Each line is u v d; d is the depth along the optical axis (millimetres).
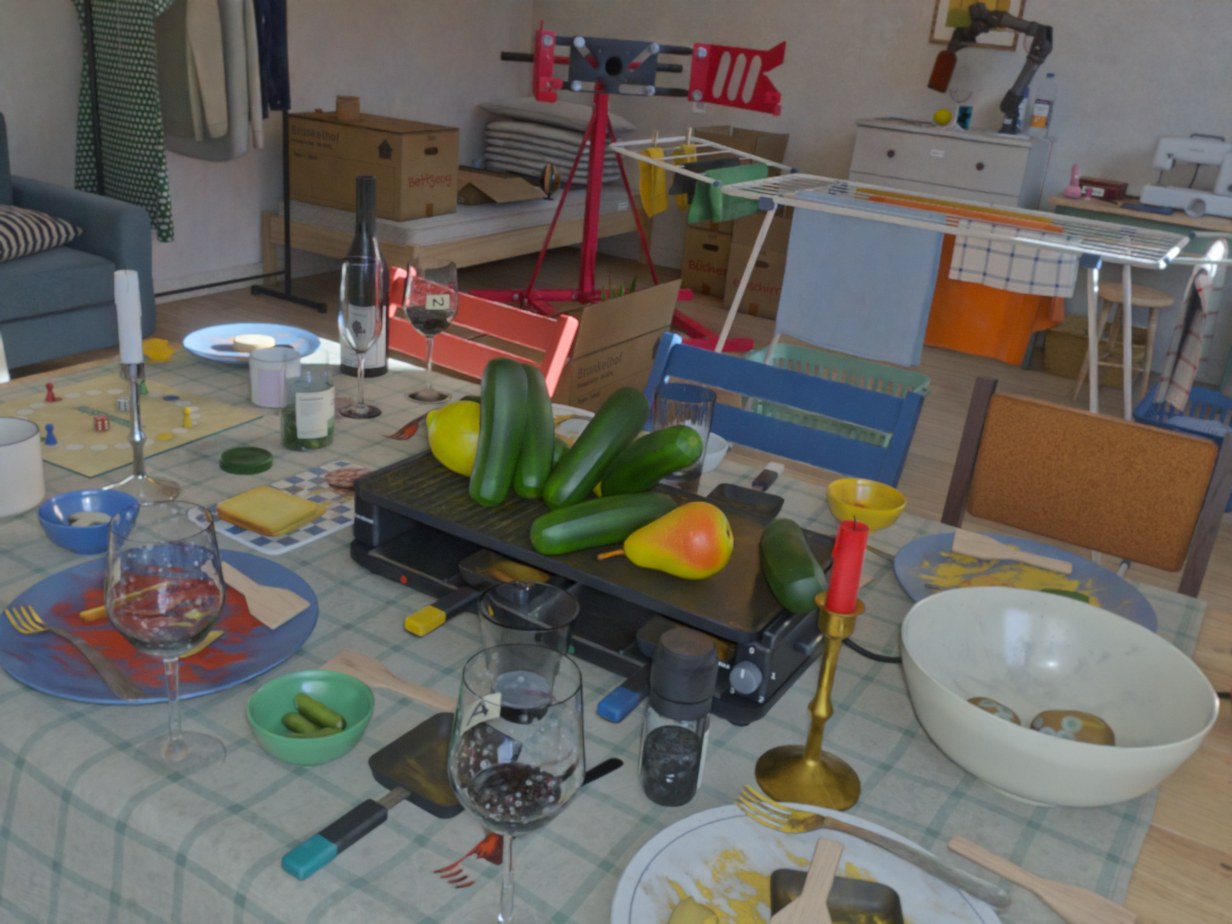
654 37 5999
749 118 5838
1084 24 4903
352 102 4761
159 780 822
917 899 759
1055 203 4665
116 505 1175
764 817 816
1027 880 802
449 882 746
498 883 758
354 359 1707
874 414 1676
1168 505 1572
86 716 887
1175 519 1573
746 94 5812
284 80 4273
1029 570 1270
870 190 3146
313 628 1000
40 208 3729
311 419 1411
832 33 5494
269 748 829
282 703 887
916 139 4946
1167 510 1574
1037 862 827
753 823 810
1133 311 5109
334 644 1020
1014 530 3290
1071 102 5014
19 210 3474
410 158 4681
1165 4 4722
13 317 3325
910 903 759
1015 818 873
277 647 979
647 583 981
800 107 5679
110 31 3931
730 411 1776
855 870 786
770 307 5370
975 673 1003
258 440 1455
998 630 1012
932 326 3006
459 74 5968
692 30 5874
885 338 2948
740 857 787
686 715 811
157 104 3877
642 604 952
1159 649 944
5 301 3282
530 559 1006
